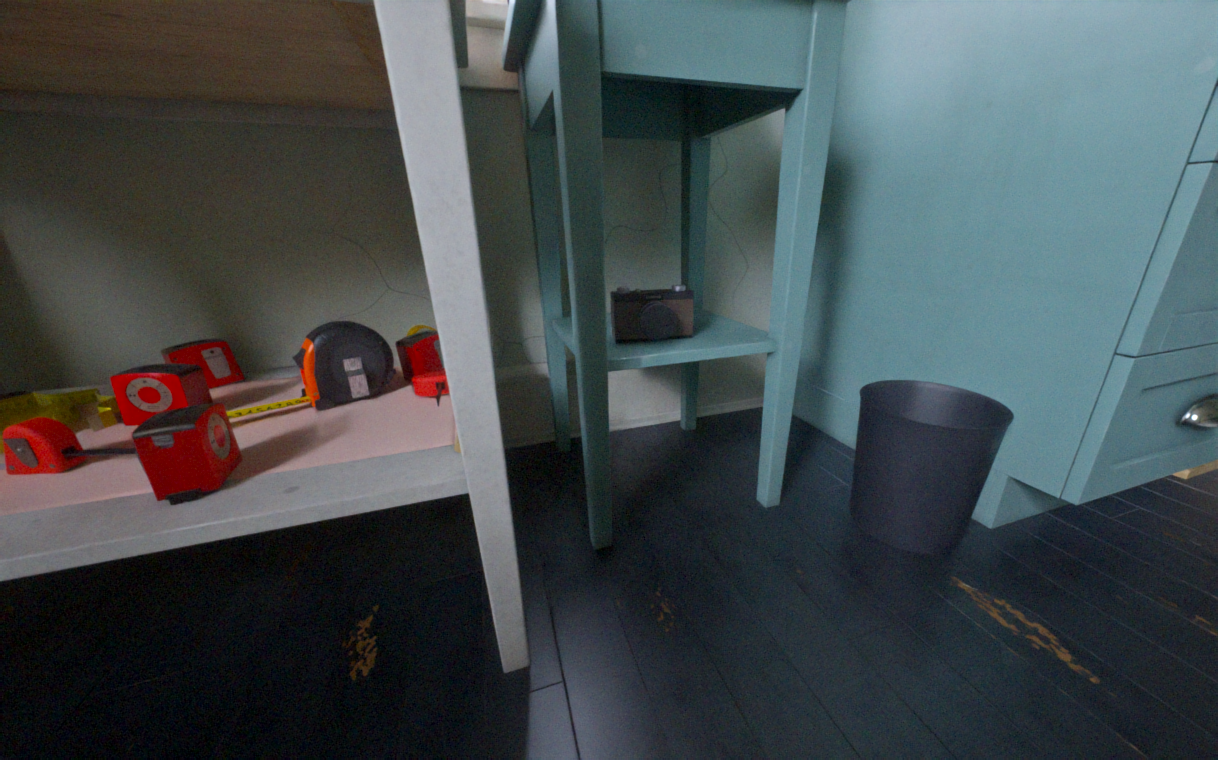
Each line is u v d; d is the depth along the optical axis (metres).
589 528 0.692
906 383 0.737
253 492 0.394
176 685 0.485
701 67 0.501
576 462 0.929
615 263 0.966
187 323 0.759
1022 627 0.533
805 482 0.841
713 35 0.494
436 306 0.342
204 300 0.756
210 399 0.570
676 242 0.995
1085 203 0.544
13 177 0.639
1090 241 0.544
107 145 0.659
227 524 0.358
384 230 0.808
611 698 0.463
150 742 0.431
